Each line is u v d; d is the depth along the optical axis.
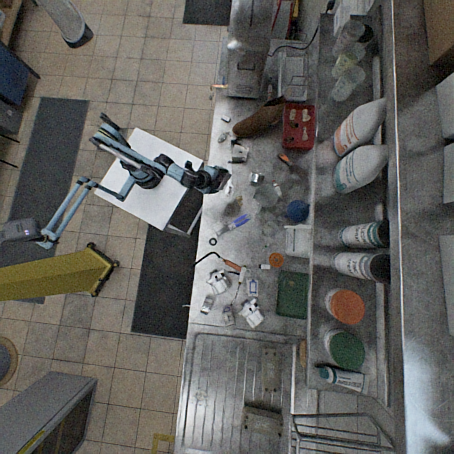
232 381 0.915
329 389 0.523
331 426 0.719
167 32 2.271
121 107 2.138
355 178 0.507
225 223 1.022
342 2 0.896
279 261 0.975
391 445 0.467
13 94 1.980
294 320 0.941
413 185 0.277
